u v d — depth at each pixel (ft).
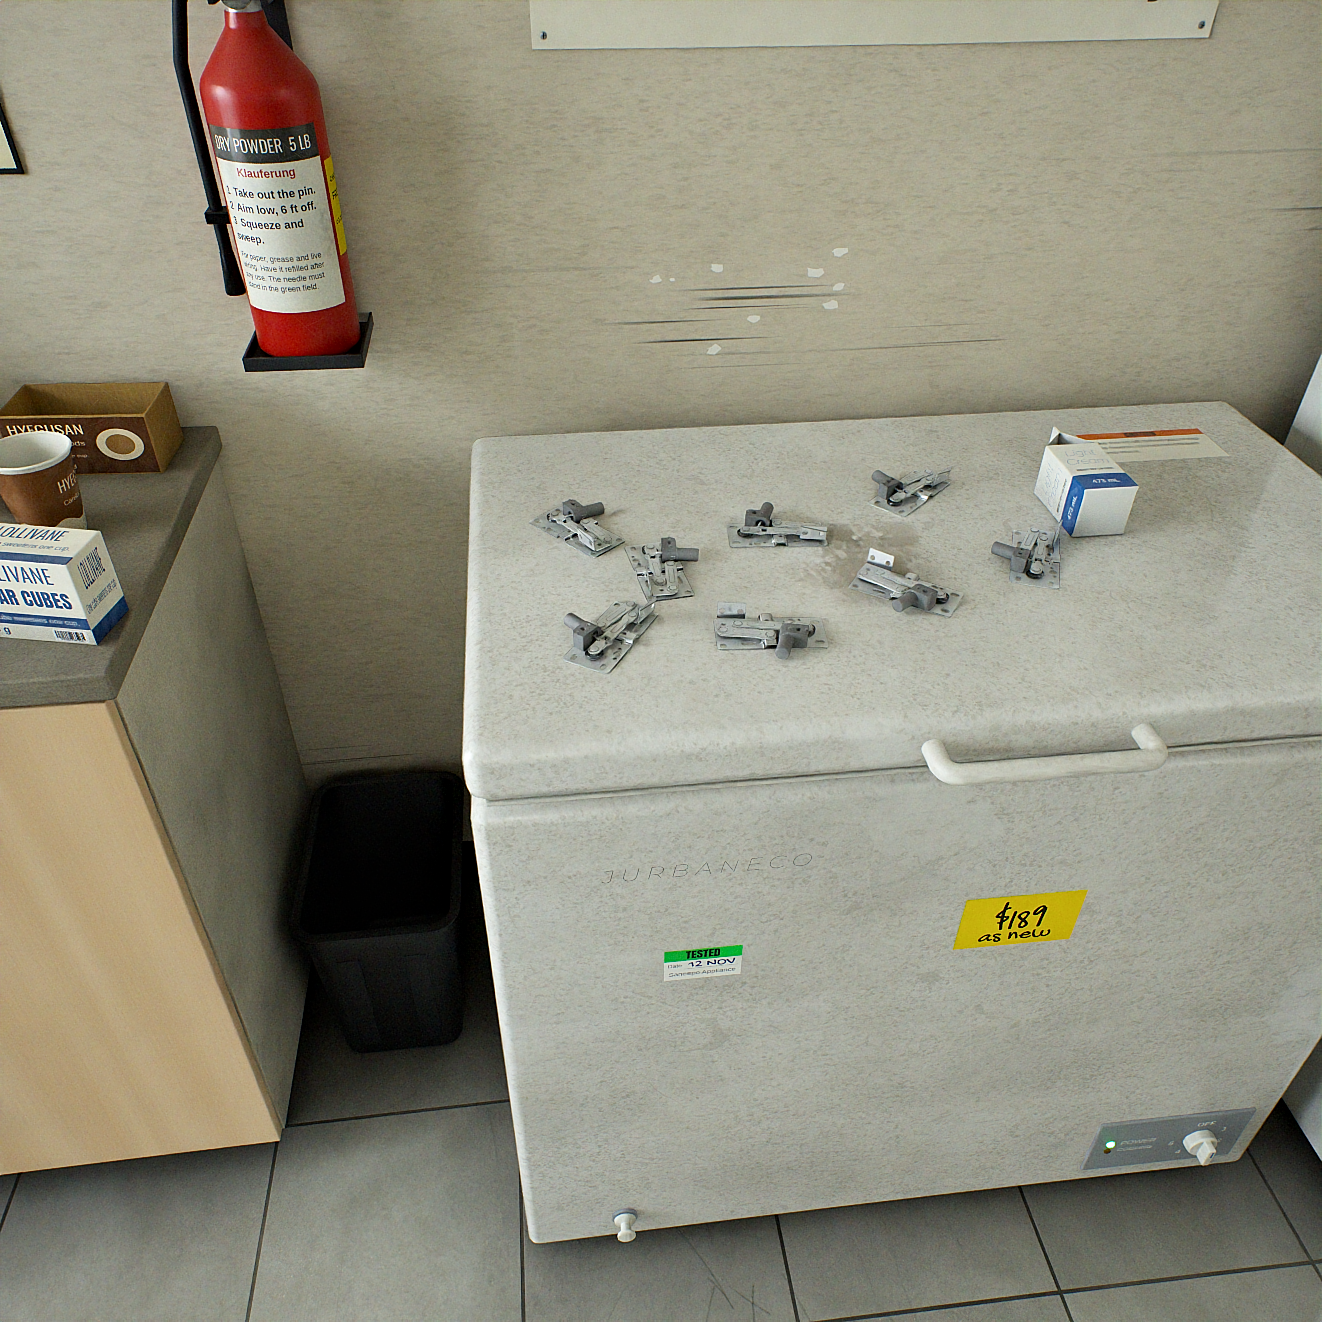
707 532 3.577
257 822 4.536
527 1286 4.417
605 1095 3.783
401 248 3.936
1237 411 4.339
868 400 4.539
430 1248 4.530
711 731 2.807
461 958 5.310
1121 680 2.981
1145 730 2.917
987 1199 4.711
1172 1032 3.982
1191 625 3.186
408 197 3.833
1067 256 4.263
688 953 3.340
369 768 5.463
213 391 4.176
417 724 5.324
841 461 3.978
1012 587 3.336
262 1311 4.343
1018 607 3.251
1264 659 3.061
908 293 4.274
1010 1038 3.876
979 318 4.376
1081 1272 4.485
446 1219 4.622
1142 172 4.100
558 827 2.928
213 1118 4.436
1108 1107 4.276
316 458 4.397
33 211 3.722
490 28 3.551
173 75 3.527
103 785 3.283
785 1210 4.488
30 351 4.005
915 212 4.084
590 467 3.925
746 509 3.697
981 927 3.441
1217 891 3.476
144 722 3.364
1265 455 4.035
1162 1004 3.856
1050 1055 3.981
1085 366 4.568
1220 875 3.425
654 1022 3.548
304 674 5.054
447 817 5.468
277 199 3.418
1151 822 3.223
